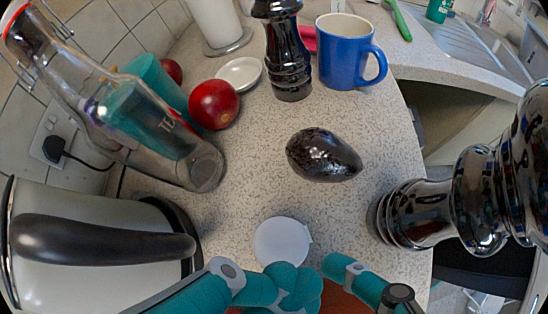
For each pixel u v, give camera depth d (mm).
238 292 54
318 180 189
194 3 232
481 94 293
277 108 251
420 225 82
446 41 257
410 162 180
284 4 123
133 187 255
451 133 501
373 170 188
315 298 67
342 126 218
